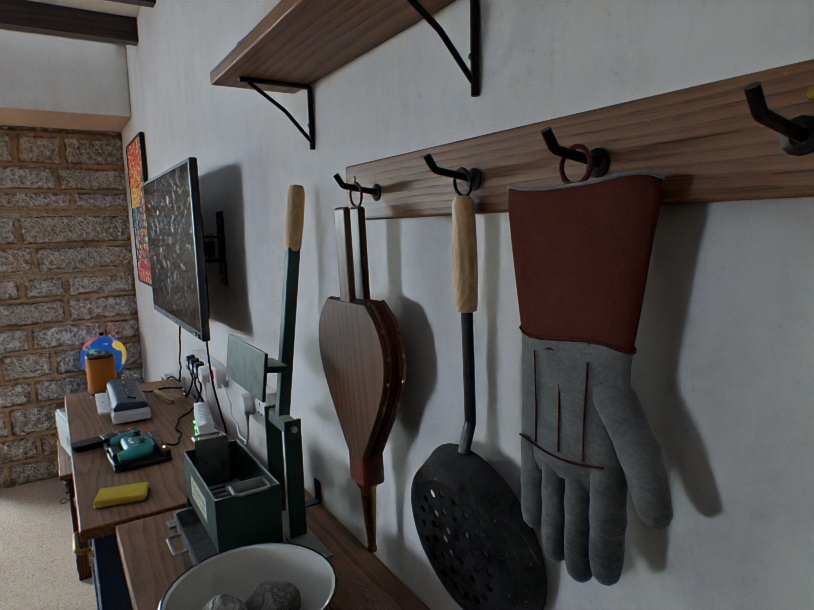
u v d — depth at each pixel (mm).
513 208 500
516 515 568
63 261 3051
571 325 450
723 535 422
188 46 1656
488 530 570
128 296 3240
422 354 748
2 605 2049
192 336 2011
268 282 1249
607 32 464
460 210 581
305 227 1042
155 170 2324
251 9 1174
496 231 602
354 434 788
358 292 772
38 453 3080
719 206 401
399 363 707
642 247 399
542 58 525
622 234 406
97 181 3098
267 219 1214
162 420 1684
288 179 1090
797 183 341
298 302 1108
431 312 721
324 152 942
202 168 1653
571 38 495
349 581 858
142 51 2319
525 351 504
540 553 562
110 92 2684
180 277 1493
